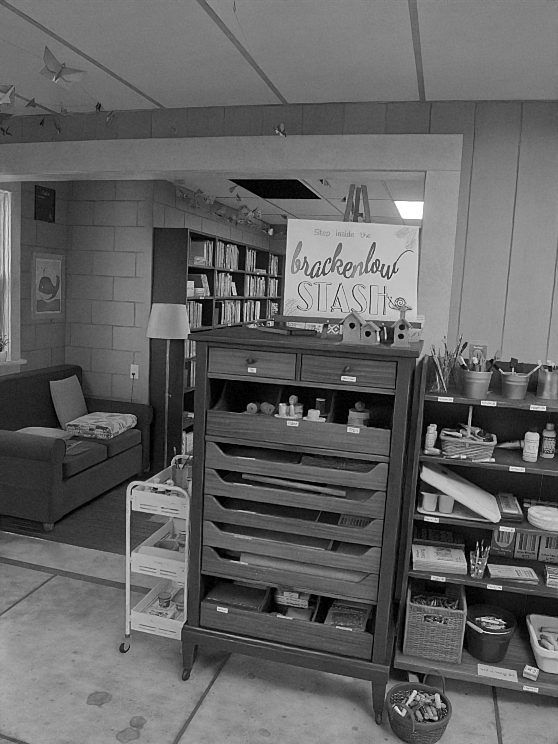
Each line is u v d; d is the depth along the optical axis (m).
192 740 2.063
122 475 4.543
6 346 4.422
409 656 2.410
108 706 2.208
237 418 2.218
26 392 4.323
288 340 2.126
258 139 2.754
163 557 2.505
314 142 2.688
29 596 2.957
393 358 2.035
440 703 2.145
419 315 2.463
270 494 2.219
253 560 2.301
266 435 2.195
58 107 2.907
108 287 4.941
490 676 2.290
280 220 7.429
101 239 4.907
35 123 3.076
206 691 2.335
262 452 2.361
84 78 2.465
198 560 2.319
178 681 2.383
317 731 2.140
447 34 1.869
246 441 2.219
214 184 5.005
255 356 2.171
